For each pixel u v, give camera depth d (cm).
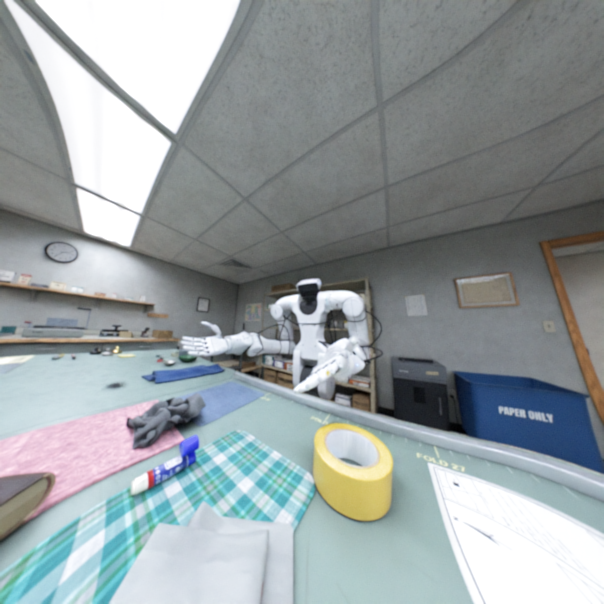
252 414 37.5
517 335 128.0
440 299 170.1
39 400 31.7
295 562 11.5
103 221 162.8
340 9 46.5
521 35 50.5
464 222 152.6
